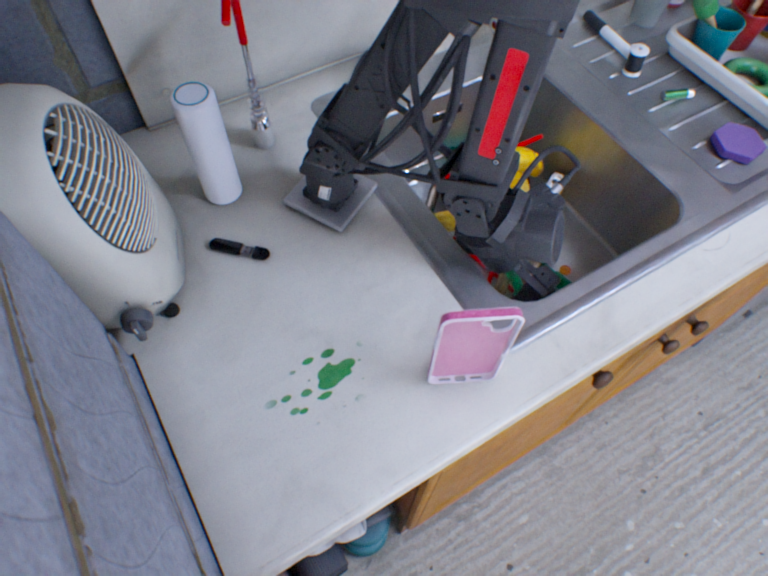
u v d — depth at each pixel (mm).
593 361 634
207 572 466
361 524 1108
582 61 918
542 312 663
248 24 760
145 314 583
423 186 973
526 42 438
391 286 678
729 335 1689
